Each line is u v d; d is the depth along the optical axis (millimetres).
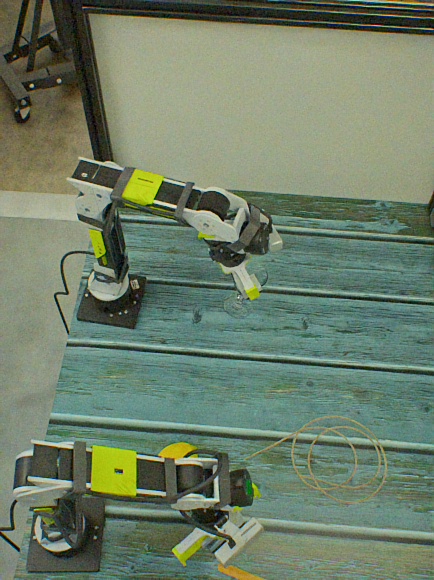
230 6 1339
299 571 1353
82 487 991
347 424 1516
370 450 1485
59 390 1549
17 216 2795
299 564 1360
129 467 1062
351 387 1563
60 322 2539
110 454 1054
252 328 1640
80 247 2719
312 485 1443
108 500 1421
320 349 1613
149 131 1703
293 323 1649
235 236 1241
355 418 1523
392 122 1613
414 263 1746
